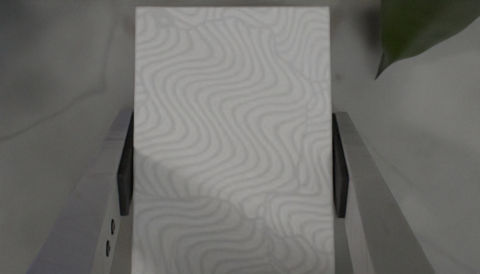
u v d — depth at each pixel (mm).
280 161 194
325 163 194
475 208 219
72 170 220
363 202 171
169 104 196
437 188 220
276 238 191
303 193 192
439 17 172
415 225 218
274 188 193
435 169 221
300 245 191
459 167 221
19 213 218
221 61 197
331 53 225
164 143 194
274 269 190
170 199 192
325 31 198
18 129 222
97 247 157
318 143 194
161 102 196
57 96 223
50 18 227
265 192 192
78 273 149
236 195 192
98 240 159
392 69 225
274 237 191
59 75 224
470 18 173
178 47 198
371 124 222
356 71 225
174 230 191
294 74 197
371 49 226
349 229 182
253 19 199
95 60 225
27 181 220
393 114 223
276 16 199
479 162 221
